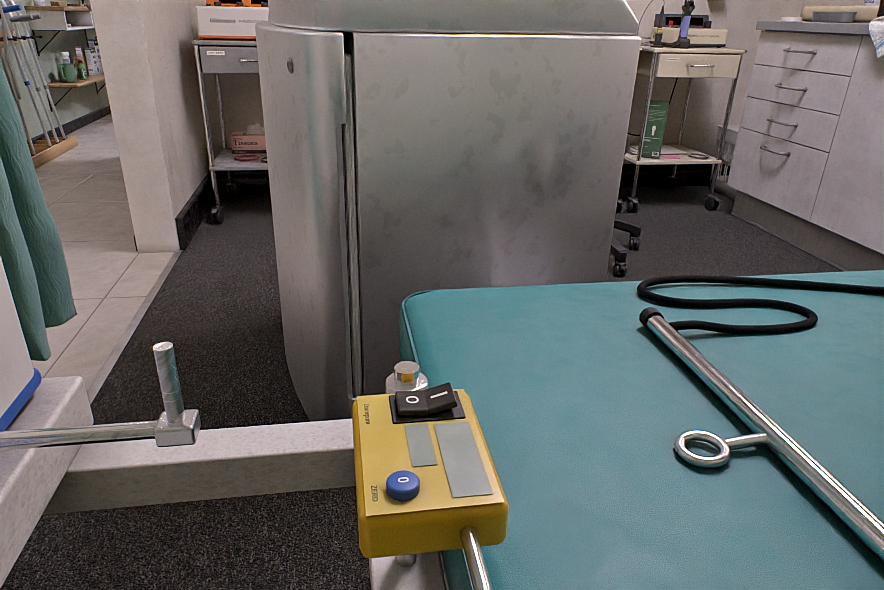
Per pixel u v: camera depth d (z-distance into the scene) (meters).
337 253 1.143
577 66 1.156
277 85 1.175
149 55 2.241
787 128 2.687
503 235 1.249
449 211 1.185
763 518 0.351
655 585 0.309
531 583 0.312
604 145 1.246
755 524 0.347
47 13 4.174
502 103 1.134
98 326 1.927
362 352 1.258
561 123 1.192
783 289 0.650
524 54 1.111
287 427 0.512
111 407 1.543
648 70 2.972
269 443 0.493
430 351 0.525
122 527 1.191
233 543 1.162
